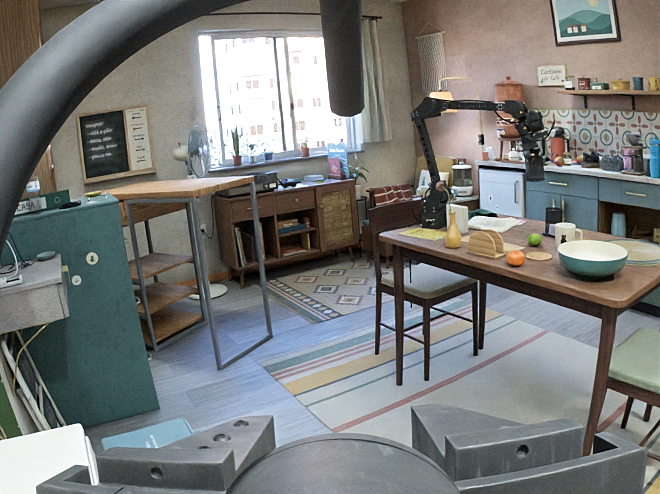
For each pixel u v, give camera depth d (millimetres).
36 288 1509
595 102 3100
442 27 4306
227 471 113
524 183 3429
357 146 4827
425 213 2213
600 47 2917
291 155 4594
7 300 1462
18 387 1567
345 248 4467
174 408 2316
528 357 2430
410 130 5040
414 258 2084
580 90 2959
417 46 4684
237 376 2610
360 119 4575
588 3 2866
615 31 2746
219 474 109
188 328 3324
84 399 2118
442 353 2623
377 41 4488
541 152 3468
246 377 2592
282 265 4607
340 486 66
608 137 3067
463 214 2036
